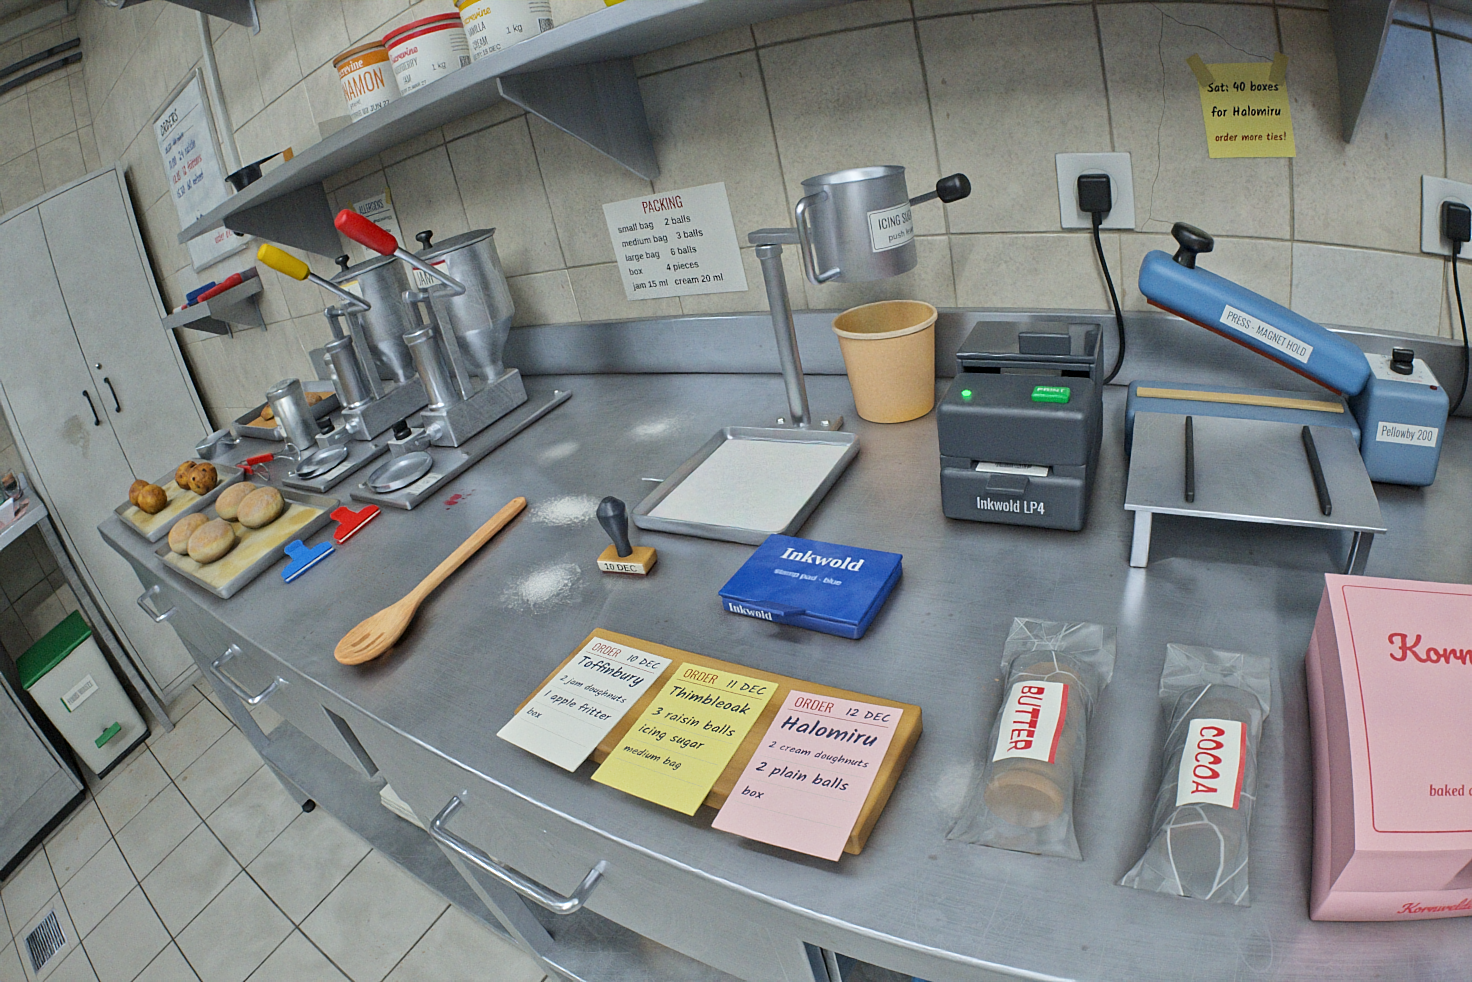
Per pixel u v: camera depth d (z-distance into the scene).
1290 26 0.496
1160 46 0.588
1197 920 0.277
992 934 0.311
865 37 0.742
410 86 0.839
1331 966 0.220
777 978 0.483
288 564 0.833
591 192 1.040
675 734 0.452
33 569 1.961
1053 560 0.552
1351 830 0.231
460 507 0.864
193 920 1.313
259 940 1.272
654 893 0.495
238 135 1.424
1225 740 0.311
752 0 0.593
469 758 0.496
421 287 0.976
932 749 0.426
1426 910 0.205
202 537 0.865
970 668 0.477
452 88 0.725
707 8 0.592
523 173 1.082
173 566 0.868
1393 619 0.310
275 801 1.677
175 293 2.044
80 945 1.186
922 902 0.338
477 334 1.001
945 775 0.406
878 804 0.385
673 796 0.409
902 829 0.381
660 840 0.409
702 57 0.848
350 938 1.281
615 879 0.519
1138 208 0.692
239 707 1.470
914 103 0.759
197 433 2.223
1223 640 0.430
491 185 1.126
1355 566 0.415
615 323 1.115
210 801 1.694
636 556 0.658
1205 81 0.580
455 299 0.969
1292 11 0.486
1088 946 0.288
